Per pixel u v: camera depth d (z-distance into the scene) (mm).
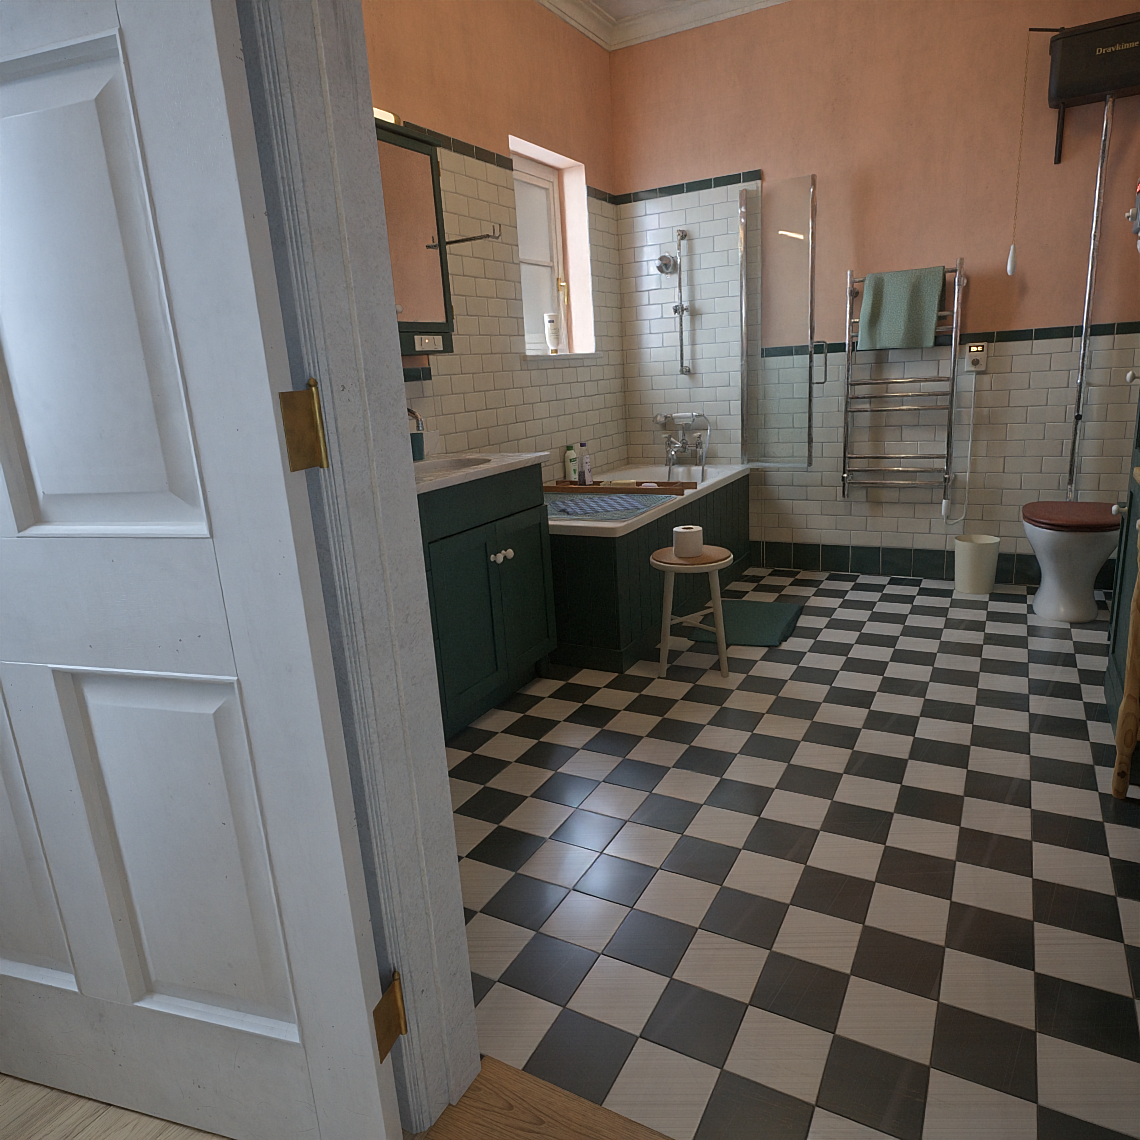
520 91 3448
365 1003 1068
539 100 3584
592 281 4118
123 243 879
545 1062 1343
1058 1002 1396
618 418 4499
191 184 828
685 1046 1356
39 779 1149
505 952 1604
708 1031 1384
